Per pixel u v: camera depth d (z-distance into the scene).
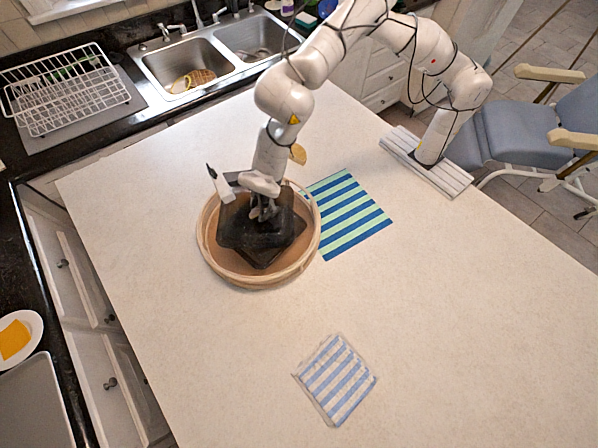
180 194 0.959
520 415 0.658
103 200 0.943
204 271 0.823
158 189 0.969
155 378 0.686
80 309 0.909
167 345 0.723
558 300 0.795
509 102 1.810
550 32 3.255
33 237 0.930
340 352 0.708
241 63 1.322
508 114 1.754
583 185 2.136
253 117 1.157
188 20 1.473
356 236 0.887
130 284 0.801
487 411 0.661
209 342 0.728
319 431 0.638
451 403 0.668
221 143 1.081
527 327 0.757
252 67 1.309
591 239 1.905
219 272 0.749
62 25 1.201
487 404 0.668
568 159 1.617
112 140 1.088
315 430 0.639
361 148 1.078
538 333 0.750
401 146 1.031
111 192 0.960
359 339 0.736
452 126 0.786
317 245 0.855
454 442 0.631
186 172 1.008
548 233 1.924
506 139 1.661
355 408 0.661
